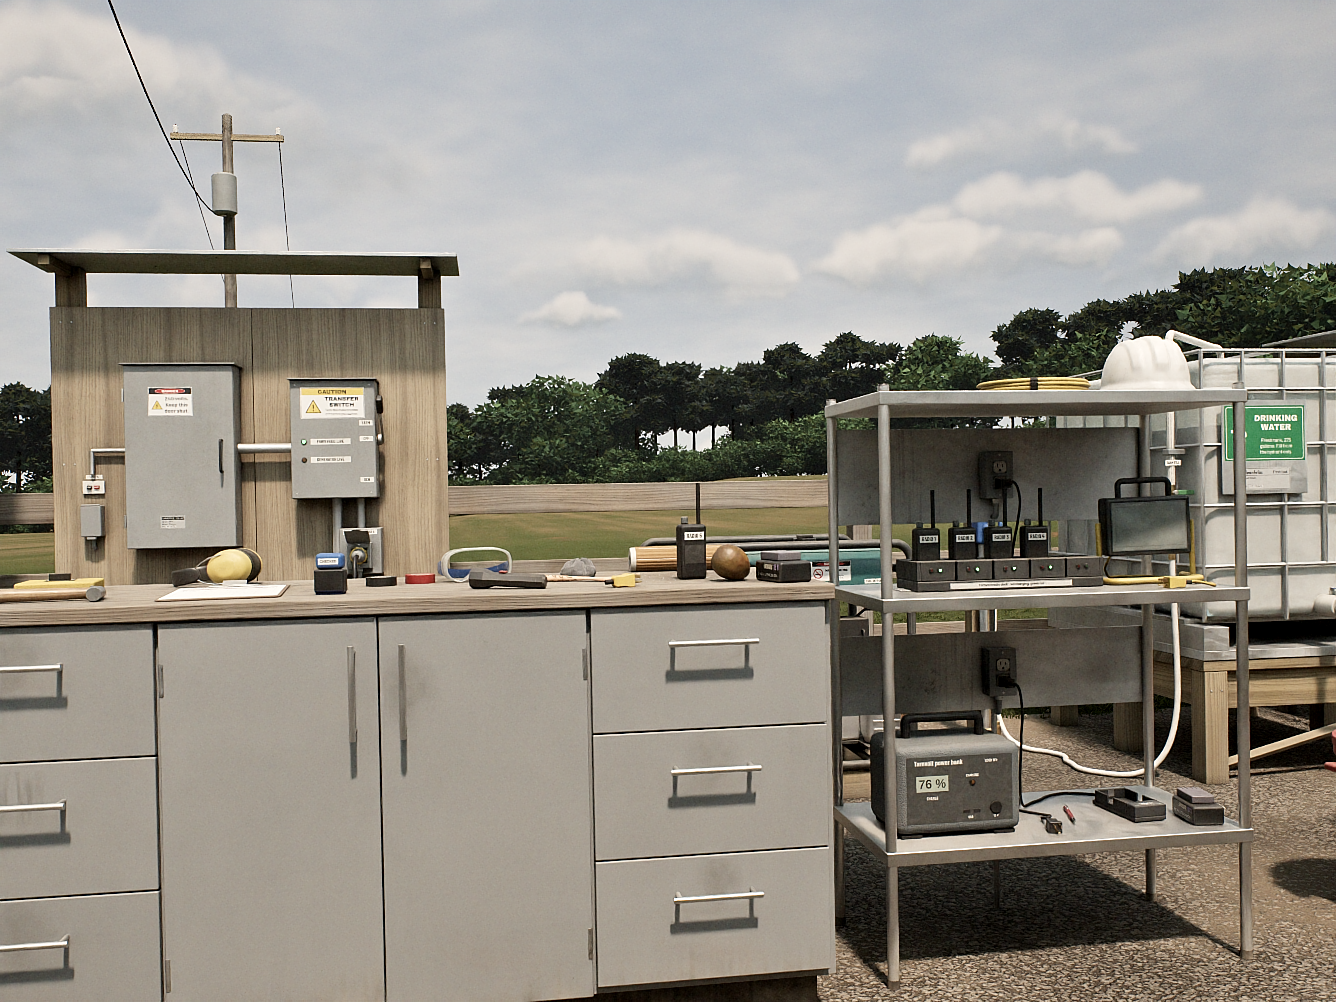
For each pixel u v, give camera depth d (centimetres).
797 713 235.4
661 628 231.1
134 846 216.4
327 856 221.7
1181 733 511.4
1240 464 265.3
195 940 218.2
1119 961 266.5
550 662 227.8
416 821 224.1
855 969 265.0
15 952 213.4
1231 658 423.4
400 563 471.8
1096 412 291.4
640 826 230.7
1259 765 450.2
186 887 217.9
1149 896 305.2
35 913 213.9
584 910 229.1
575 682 228.6
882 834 267.4
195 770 218.0
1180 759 462.7
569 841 228.6
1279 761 456.1
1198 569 428.7
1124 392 260.7
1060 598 258.7
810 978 243.4
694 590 231.0
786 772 235.1
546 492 555.2
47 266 434.4
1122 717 478.6
